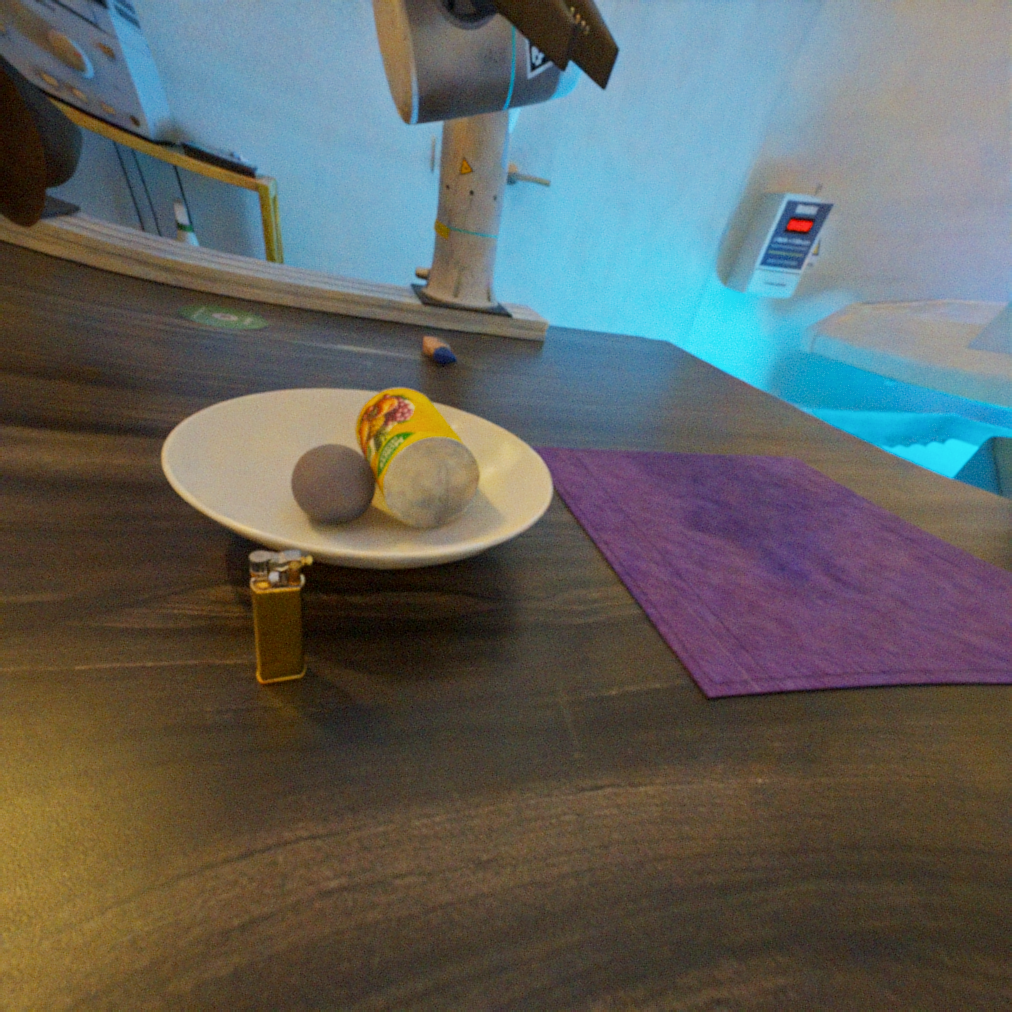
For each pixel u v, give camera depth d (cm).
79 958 21.3
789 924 25.7
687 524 55.9
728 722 34.5
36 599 33.7
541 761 29.6
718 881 26.3
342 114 174.7
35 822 24.3
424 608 38.3
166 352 70.7
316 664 32.5
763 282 222.5
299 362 77.5
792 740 34.3
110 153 170.7
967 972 26.6
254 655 32.4
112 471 46.1
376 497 47.2
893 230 240.6
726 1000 23.0
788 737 34.5
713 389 106.7
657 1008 22.2
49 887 22.7
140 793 25.3
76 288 83.2
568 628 39.2
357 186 183.6
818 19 198.0
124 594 34.9
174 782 25.8
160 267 95.7
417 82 59.4
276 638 29.2
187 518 42.5
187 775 26.1
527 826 26.6
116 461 47.5
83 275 89.1
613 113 189.2
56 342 65.9
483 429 52.5
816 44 200.7
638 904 24.8
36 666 30.0
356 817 25.6
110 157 171.0
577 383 94.8
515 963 22.2
